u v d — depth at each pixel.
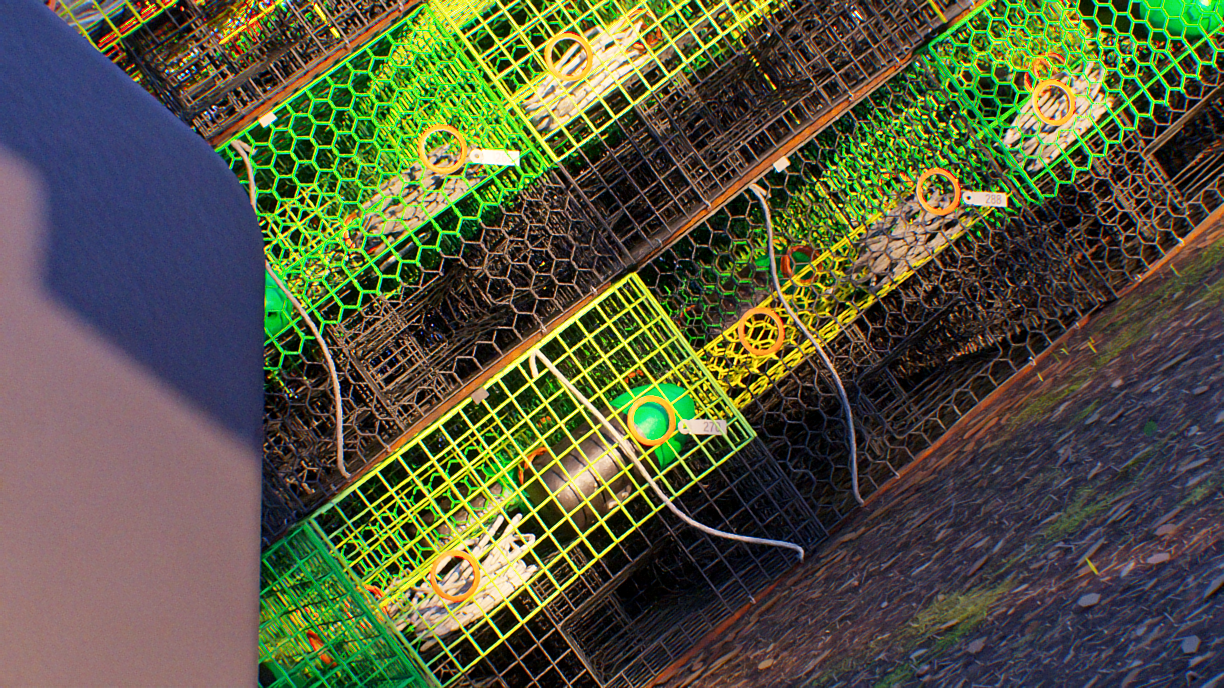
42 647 0.067
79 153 0.079
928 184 4.899
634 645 4.315
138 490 0.073
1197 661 2.240
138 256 0.079
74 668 0.068
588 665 3.892
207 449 0.077
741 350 4.436
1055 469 3.357
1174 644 2.329
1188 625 2.352
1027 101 4.509
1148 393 3.392
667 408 3.943
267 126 3.991
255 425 0.080
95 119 0.080
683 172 4.006
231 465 0.078
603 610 4.240
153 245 0.080
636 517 4.671
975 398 4.135
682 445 4.000
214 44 3.942
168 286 0.080
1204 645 2.267
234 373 0.081
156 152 0.082
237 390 0.080
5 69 0.077
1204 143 4.860
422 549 4.488
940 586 3.194
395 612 4.527
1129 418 3.332
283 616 4.367
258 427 0.080
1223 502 2.652
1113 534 2.842
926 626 3.051
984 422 4.023
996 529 3.272
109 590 0.070
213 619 0.074
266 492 3.825
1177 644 2.323
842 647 3.259
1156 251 4.312
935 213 4.156
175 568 0.073
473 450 5.718
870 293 4.222
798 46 4.329
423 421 3.883
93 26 3.776
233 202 0.085
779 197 4.934
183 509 0.075
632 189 5.515
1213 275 3.841
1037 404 3.864
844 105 4.114
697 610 4.157
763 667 3.451
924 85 4.188
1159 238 4.509
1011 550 3.108
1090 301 4.258
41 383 0.072
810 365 4.063
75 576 0.069
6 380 0.071
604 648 4.236
